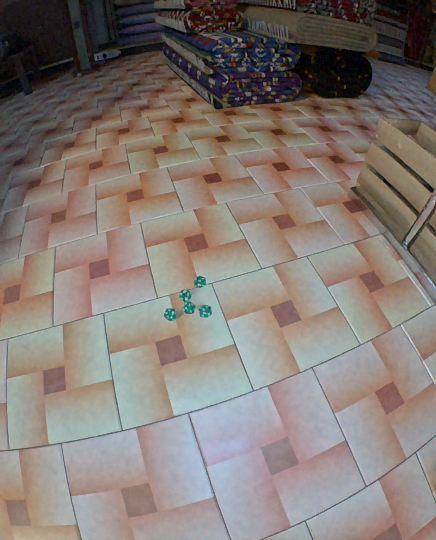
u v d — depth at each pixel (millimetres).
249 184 662
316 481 297
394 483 279
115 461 315
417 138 567
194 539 256
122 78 1324
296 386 379
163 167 712
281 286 484
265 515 274
